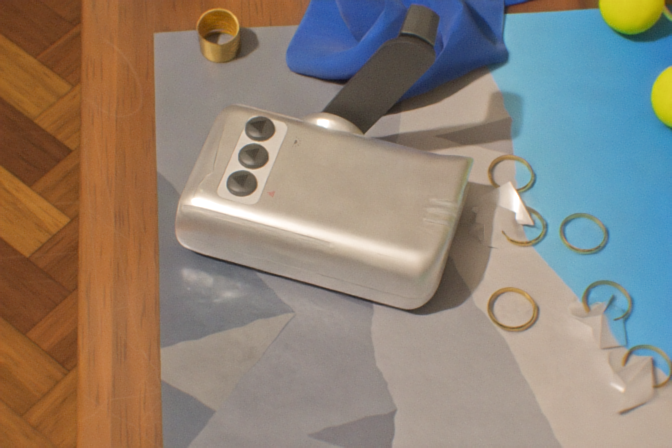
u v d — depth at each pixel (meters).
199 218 0.560
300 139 0.577
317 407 0.549
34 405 1.164
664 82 0.612
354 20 0.636
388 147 0.576
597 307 0.571
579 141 0.625
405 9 0.619
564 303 0.577
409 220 0.556
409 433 0.543
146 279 0.580
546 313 0.574
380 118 0.629
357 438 0.542
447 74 0.626
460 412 0.549
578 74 0.646
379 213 0.557
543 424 0.547
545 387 0.555
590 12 0.667
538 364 0.561
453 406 0.550
